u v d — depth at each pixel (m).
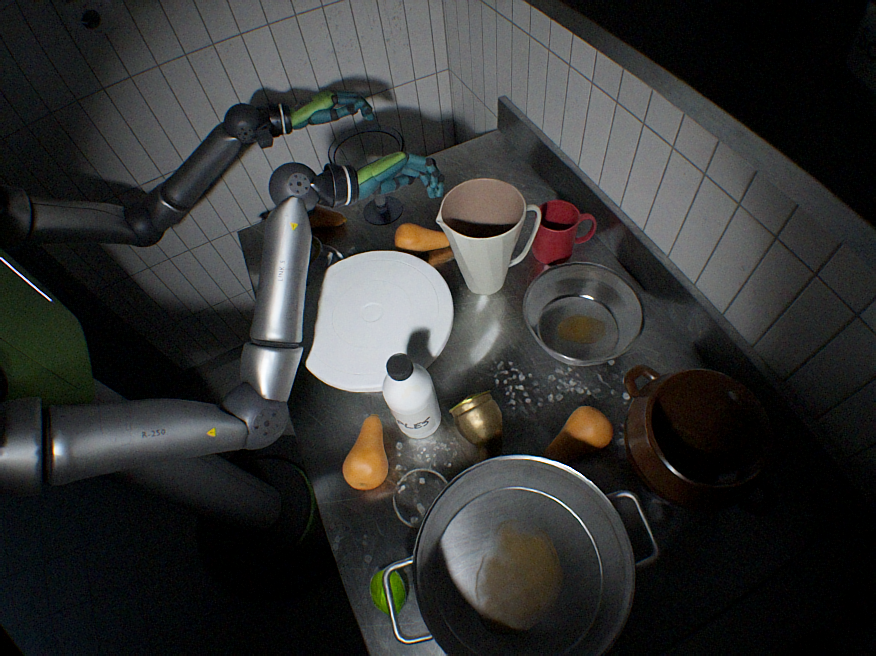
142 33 0.922
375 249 0.975
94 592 1.422
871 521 0.559
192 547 1.496
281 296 0.634
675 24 0.326
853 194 0.222
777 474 0.661
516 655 0.570
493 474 0.616
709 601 0.581
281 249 0.633
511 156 1.097
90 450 0.472
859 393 0.530
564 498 0.652
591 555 0.629
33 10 0.769
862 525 0.578
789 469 0.662
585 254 0.919
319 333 0.779
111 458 0.491
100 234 0.836
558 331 0.827
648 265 0.820
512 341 0.827
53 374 0.578
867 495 0.547
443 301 0.792
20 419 0.427
